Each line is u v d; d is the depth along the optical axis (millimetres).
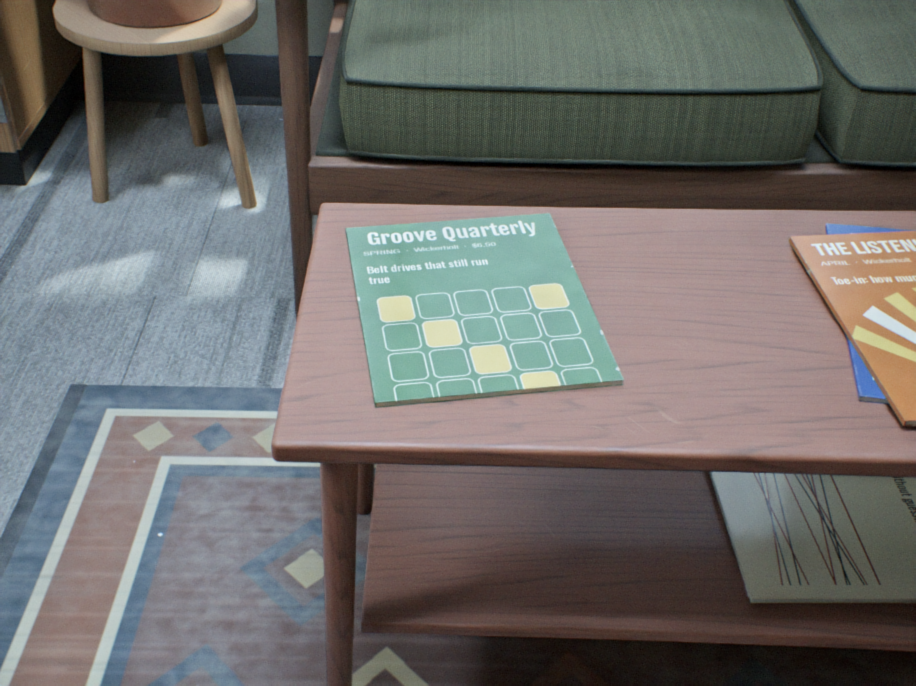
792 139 1507
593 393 957
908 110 1478
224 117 1922
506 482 1246
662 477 1255
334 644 1089
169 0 1784
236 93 2332
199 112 2147
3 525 1413
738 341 1016
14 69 1930
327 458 911
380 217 1180
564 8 1648
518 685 1226
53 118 2196
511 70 1485
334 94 1710
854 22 1609
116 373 1647
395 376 963
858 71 1501
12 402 1595
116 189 2062
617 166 1552
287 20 1432
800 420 933
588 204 1577
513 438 911
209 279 1839
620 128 1494
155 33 1796
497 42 1532
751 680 1236
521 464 911
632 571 1148
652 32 1574
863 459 901
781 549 1159
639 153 1518
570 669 1243
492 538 1181
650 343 1013
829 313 1051
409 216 1182
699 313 1049
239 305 1783
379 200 1580
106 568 1351
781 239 1151
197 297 1799
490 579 1138
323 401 946
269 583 1334
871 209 1574
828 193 1561
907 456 901
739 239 1151
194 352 1687
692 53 1517
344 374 974
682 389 962
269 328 1736
